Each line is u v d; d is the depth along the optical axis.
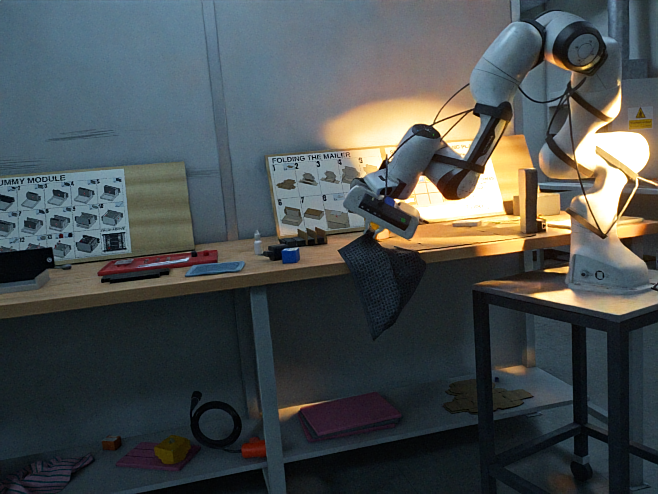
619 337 1.261
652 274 1.587
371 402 2.106
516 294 1.503
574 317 1.358
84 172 1.935
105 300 1.355
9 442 2.018
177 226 1.944
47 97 1.915
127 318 2.065
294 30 2.084
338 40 2.127
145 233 1.916
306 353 2.246
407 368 2.360
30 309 1.317
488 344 1.655
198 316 2.126
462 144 2.253
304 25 2.091
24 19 1.871
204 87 2.032
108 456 1.939
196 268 1.543
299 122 2.129
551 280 1.613
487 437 1.687
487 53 1.335
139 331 2.080
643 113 3.918
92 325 2.038
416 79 2.219
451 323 2.384
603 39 1.329
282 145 2.124
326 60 2.126
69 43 1.911
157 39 1.976
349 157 2.142
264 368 1.522
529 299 1.468
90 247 1.868
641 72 4.130
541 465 2.051
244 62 2.055
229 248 1.909
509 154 2.282
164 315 2.095
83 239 1.871
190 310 2.116
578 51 1.245
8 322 1.970
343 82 2.151
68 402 2.050
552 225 1.778
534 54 1.306
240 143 2.086
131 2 1.942
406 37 2.189
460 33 2.240
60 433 2.057
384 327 1.478
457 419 1.997
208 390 2.169
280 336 2.212
